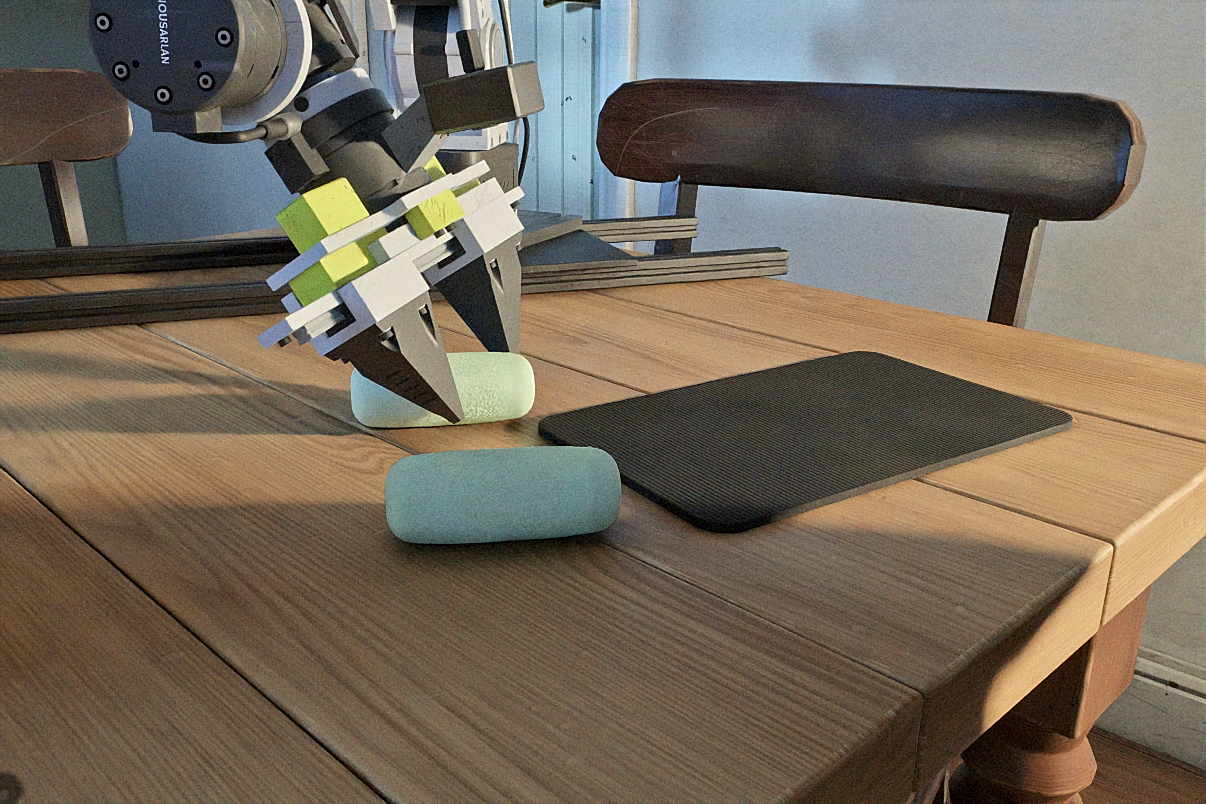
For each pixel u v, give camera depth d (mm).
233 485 468
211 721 309
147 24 404
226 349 665
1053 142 911
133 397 577
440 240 530
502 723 309
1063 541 423
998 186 951
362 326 465
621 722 310
